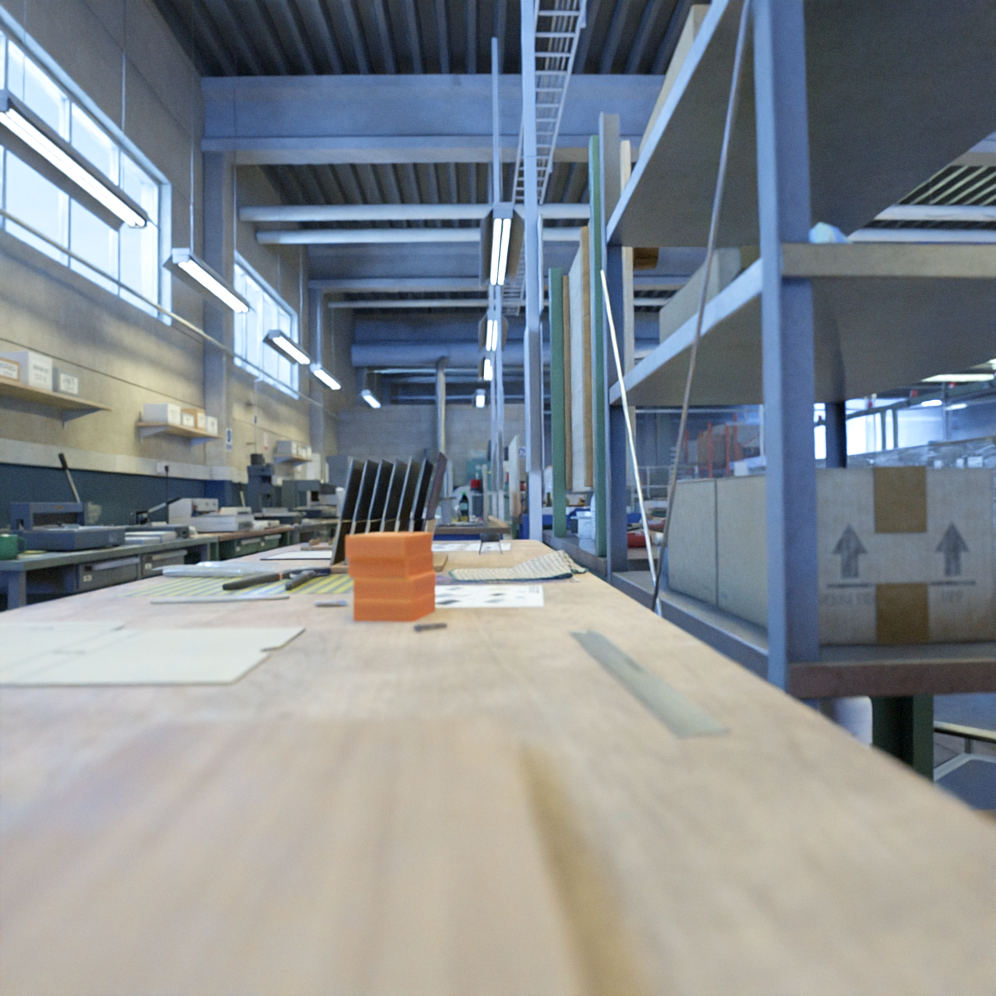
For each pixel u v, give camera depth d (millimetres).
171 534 4503
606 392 1498
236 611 858
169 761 302
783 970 188
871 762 337
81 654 603
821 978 184
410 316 17048
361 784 276
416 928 181
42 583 3437
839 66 879
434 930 180
